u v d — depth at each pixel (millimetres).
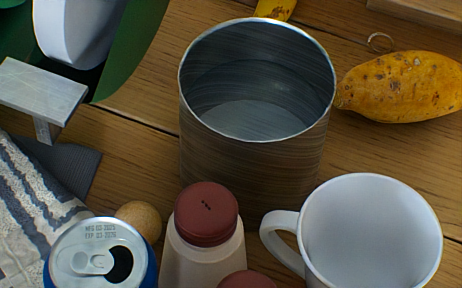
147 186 719
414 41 807
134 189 718
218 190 591
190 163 668
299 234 606
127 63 713
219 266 600
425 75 725
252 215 679
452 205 719
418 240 633
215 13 817
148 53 790
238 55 691
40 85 641
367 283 671
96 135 743
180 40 799
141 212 668
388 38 806
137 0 686
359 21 817
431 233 618
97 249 555
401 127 757
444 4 805
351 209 652
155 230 671
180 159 700
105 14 680
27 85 641
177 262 605
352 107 738
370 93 728
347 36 808
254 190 653
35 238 681
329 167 734
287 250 655
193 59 660
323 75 660
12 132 742
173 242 601
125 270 606
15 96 635
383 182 634
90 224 565
